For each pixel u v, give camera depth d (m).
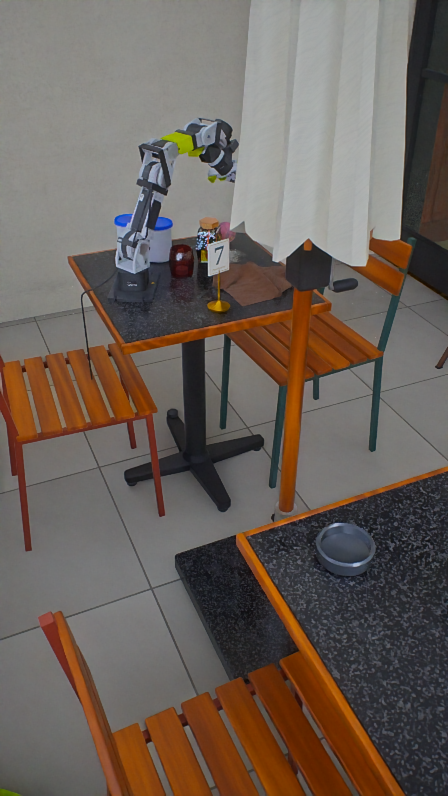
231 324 1.831
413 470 2.480
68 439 2.613
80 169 3.120
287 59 1.105
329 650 1.014
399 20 1.112
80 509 2.305
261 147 1.180
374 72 1.069
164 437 2.628
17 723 1.692
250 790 1.131
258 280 2.011
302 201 1.177
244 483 2.417
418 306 3.533
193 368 2.206
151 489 2.388
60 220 3.208
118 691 1.764
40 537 2.200
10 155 2.966
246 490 2.387
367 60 1.064
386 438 2.632
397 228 1.319
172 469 2.408
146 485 2.405
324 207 1.198
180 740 1.199
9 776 1.588
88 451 2.556
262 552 1.170
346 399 2.844
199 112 3.202
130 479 2.370
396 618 1.061
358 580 1.121
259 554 1.166
